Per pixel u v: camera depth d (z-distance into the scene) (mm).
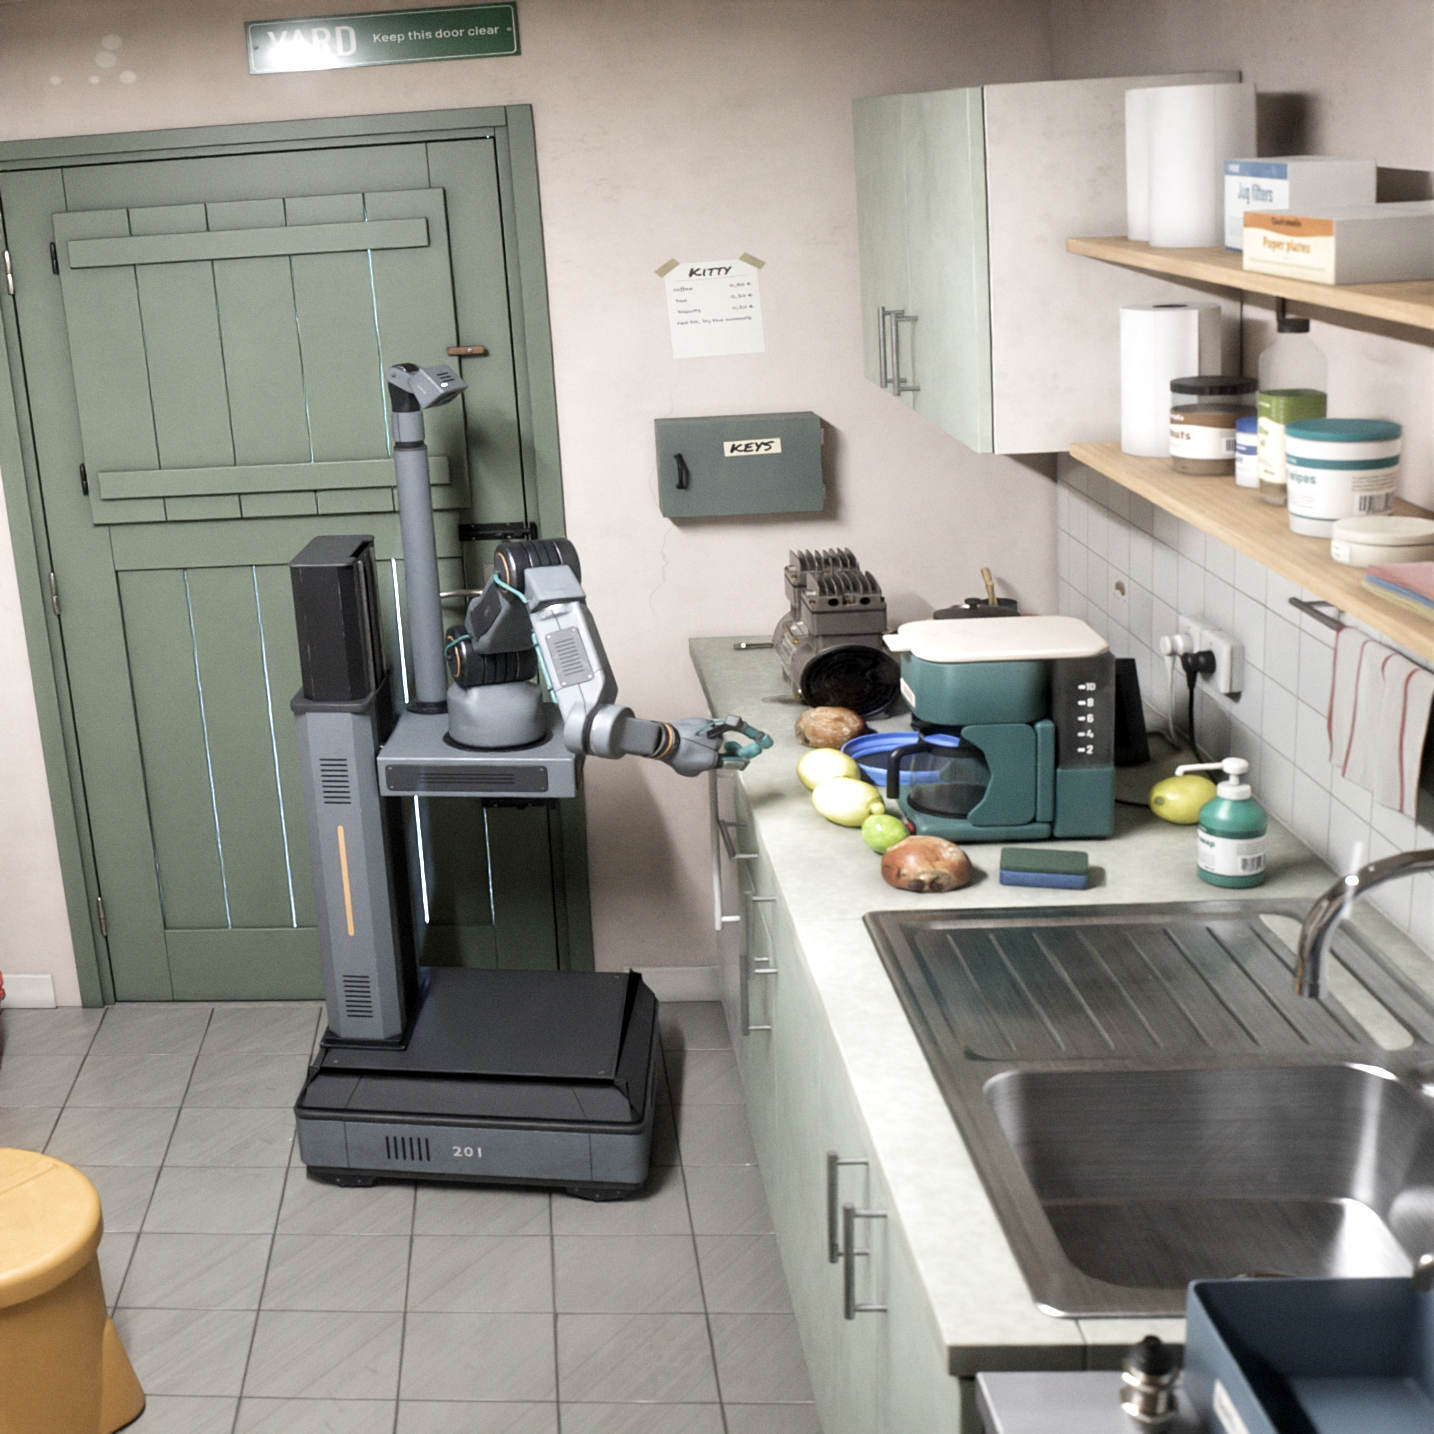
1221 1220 1730
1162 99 2078
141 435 3429
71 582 3538
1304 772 2245
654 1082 3119
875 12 3104
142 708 3595
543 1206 2916
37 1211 2412
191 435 3418
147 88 3287
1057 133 2335
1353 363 2051
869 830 2322
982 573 3247
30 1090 3419
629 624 3420
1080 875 2172
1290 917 2052
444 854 3593
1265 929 2037
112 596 3535
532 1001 3170
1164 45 2549
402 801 3148
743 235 3223
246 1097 3339
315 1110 2979
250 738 3583
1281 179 1842
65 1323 2348
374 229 3268
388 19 3203
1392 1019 1805
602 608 3419
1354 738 1956
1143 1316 1384
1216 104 2044
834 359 3256
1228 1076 1745
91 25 3272
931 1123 1694
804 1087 2228
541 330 3296
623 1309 2633
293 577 2901
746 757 2481
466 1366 2532
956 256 2478
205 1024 3639
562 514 3373
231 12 3237
